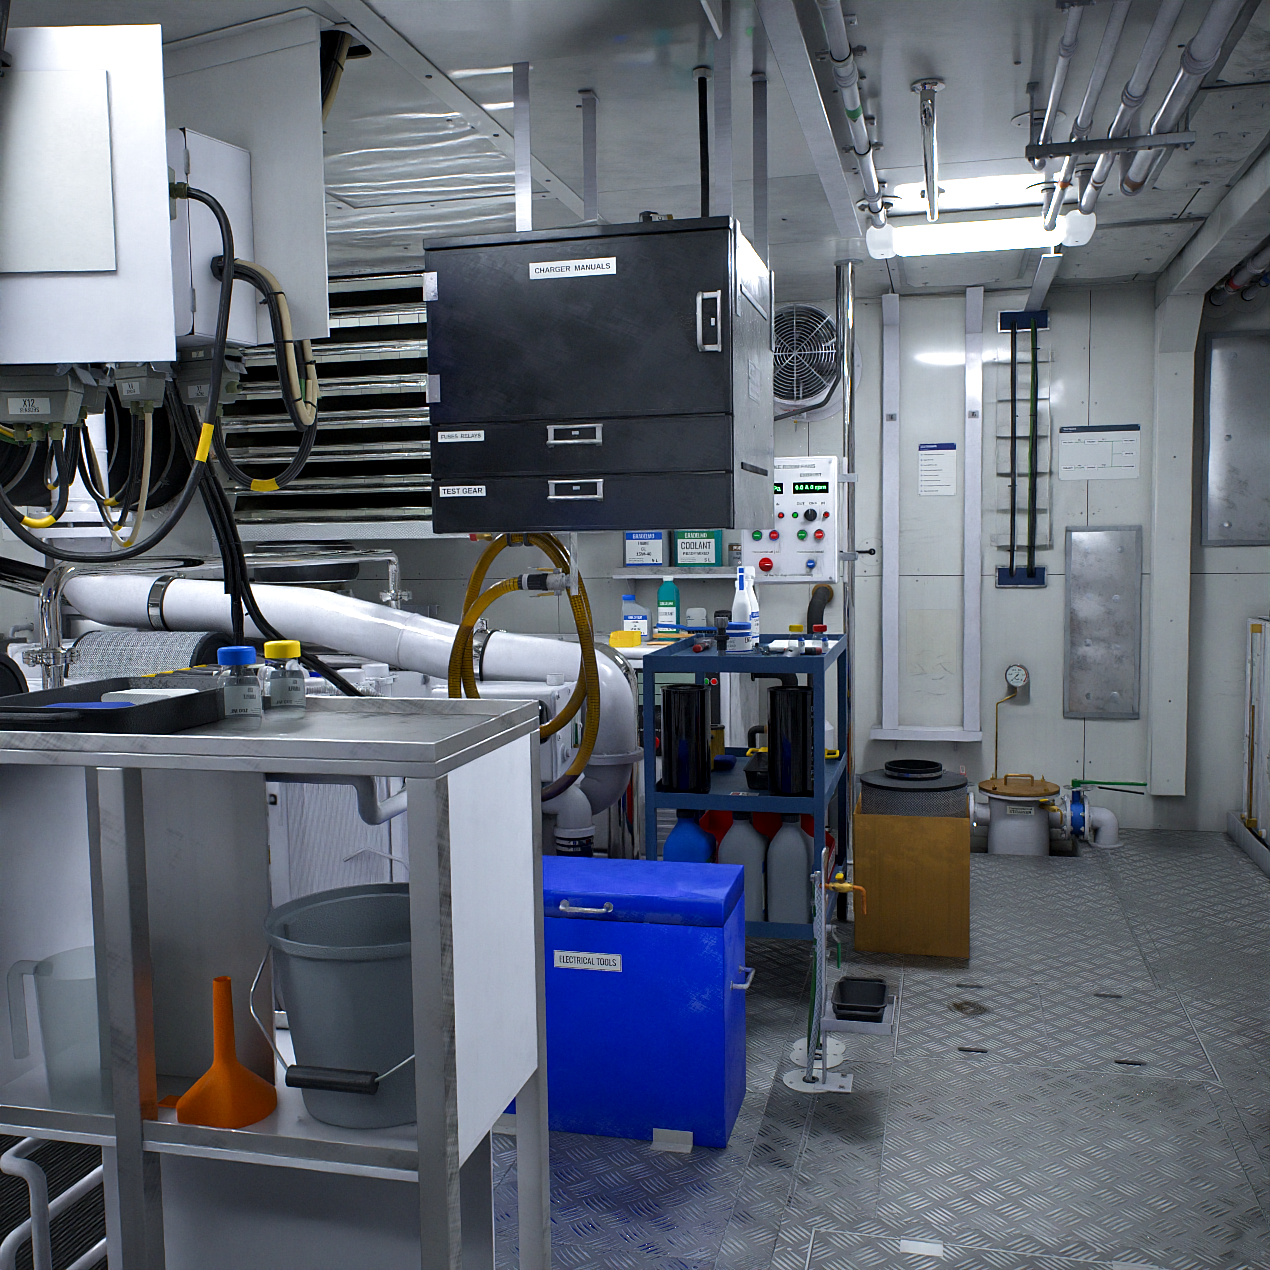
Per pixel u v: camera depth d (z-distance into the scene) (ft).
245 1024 4.632
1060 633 17.017
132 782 4.153
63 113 5.755
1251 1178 7.843
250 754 3.986
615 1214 7.542
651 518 7.579
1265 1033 10.082
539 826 4.815
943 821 11.920
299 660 10.825
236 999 4.632
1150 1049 9.806
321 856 9.932
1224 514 16.324
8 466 16.259
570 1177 7.986
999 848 16.217
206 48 8.042
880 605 17.560
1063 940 12.435
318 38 7.666
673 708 11.112
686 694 11.070
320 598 14.024
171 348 5.854
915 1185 7.824
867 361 17.325
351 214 12.365
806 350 16.005
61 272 5.833
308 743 3.934
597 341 7.567
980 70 8.791
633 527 7.608
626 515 7.614
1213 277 14.331
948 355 17.063
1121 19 6.901
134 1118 4.206
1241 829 15.865
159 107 5.765
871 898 12.145
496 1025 4.385
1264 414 16.102
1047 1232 7.278
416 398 16.115
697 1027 8.297
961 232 12.634
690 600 18.203
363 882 9.862
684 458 7.500
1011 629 17.166
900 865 12.052
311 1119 4.352
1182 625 16.292
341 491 16.113
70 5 7.498
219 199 7.743
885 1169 8.026
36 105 5.754
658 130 9.989
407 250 13.997
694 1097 8.343
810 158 10.799
